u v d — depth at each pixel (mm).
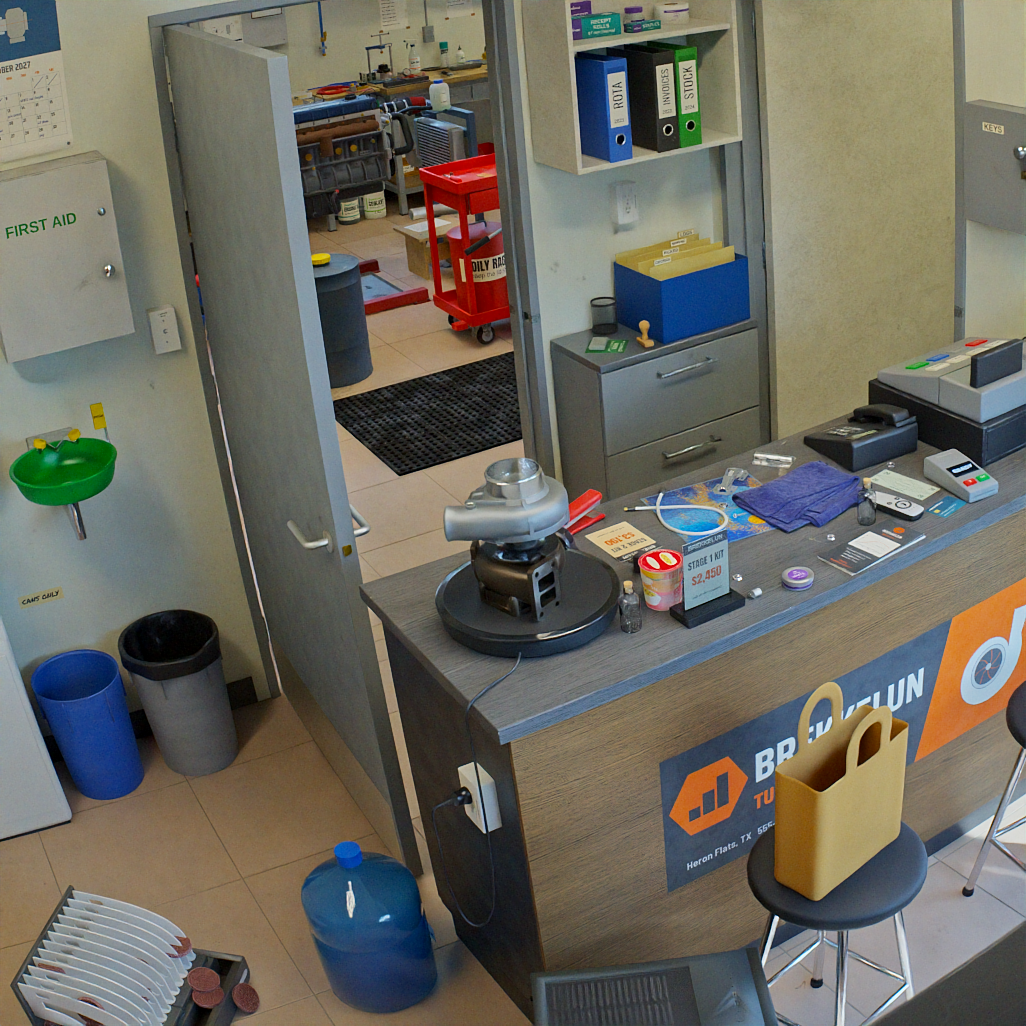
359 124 7237
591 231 4139
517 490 2360
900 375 3103
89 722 3242
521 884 2318
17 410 3266
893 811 2233
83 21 3160
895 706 2714
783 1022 2292
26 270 3070
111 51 3220
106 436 3263
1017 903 2774
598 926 2389
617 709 2275
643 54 3838
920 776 2841
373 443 5640
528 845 2238
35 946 2398
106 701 3274
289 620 3450
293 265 2563
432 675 2428
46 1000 2281
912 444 3011
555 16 3678
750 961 2167
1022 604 2888
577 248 4125
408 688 2586
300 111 7153
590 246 4149
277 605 3551
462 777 2315
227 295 3174
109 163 3281
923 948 2679
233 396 3384
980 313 3420
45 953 2395
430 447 5572
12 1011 2476
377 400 6111
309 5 9155
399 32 9577
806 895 2137
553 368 4151
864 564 2552
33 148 3153
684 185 4293
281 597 3465
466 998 2638
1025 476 2845
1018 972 375
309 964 2740
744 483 2942
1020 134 3087
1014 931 394
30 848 3093
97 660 3452
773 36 4166
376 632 4220
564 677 2269
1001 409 2927
